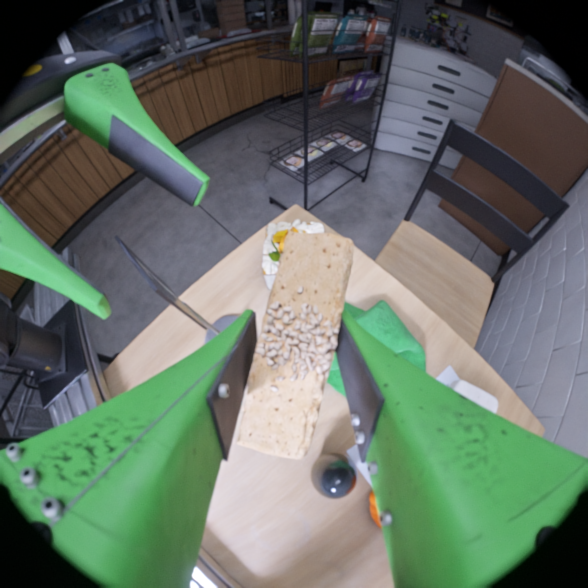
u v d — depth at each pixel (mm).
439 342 286
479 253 1217
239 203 1403
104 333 1080
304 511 209
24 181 769
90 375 246
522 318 618
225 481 225
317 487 181
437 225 1303
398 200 1387
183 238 1311
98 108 59
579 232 440
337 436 247
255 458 238
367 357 57
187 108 1398
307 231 304
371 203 1374
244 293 325
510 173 396
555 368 332
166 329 306
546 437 239
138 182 1594
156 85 1076
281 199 1402
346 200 1386
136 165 82
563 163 527
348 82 749
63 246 1348
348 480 174
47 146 777
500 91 561
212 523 199
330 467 188
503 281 988
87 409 221
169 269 1227
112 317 1118
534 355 443
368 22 510
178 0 1529
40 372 224
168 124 1390
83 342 270
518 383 442
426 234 713
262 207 1379
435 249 688
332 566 170
